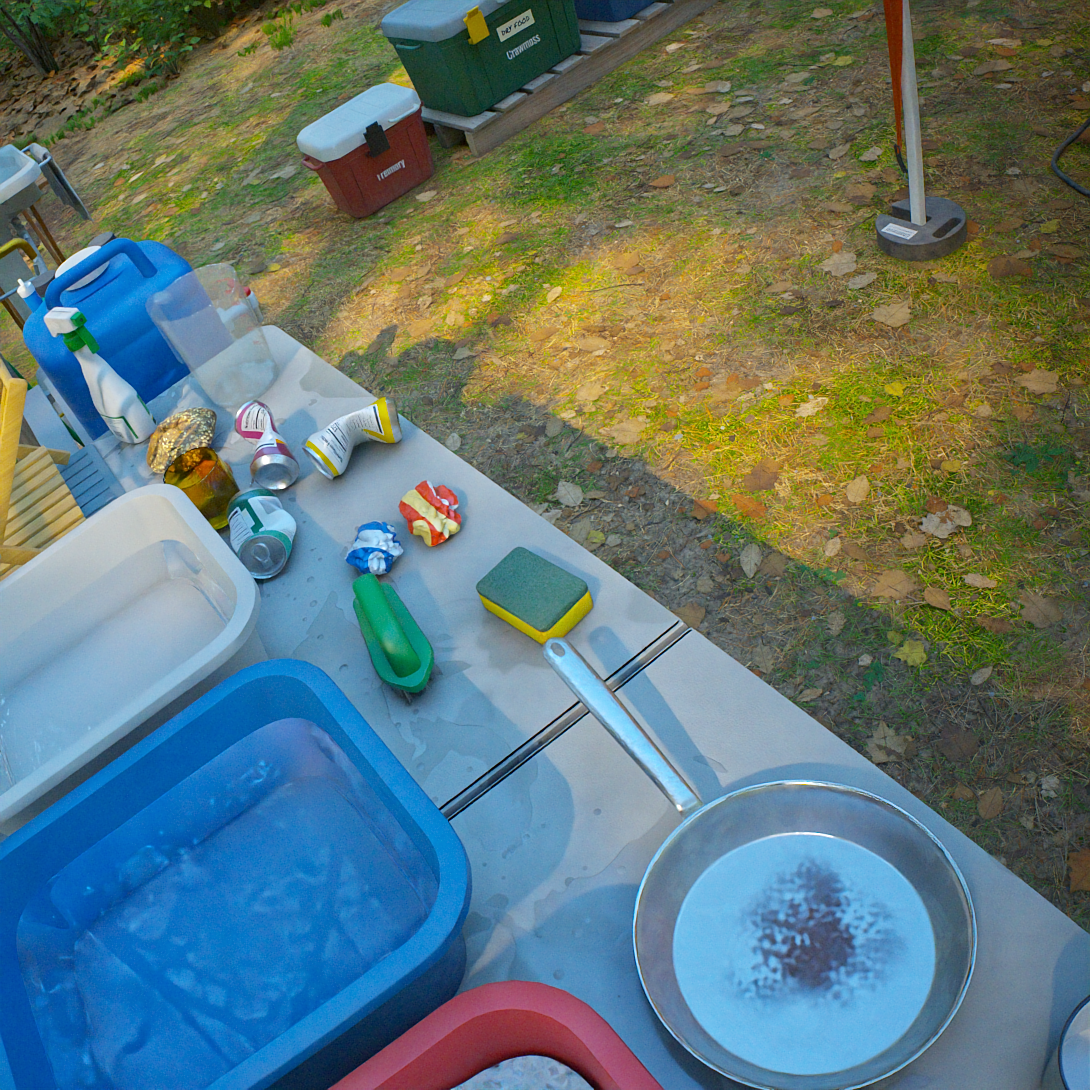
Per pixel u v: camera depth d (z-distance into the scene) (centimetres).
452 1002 56.9
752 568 172.2
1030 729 129.0
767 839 68.8
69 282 157.8
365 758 72.8
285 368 146.5
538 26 324.6
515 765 84.6
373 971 60.6
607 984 67.2
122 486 143.2
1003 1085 50.2
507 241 287.5
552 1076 55.2
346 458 120.1
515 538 102.4
